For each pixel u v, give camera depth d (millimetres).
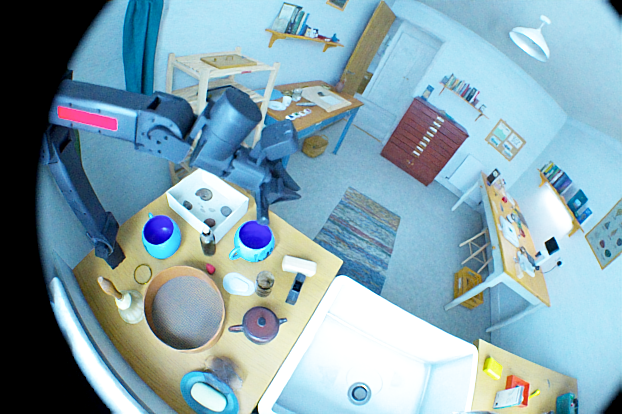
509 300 1912
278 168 353
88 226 198
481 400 460
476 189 3396
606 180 1247
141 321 274
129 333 237
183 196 530
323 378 566
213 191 598
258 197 306
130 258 338
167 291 354
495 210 2001
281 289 512
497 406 430
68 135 113
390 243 2124
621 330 530
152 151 191
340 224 2008
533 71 1880
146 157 913
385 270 1869
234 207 601
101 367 97
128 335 233
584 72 880
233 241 534
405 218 2520
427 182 3276
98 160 566
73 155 135
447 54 2563
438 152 2975
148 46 482
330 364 611
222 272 464
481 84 2606
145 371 209
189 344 310
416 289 1867
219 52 938
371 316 654
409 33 4057
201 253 464
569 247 1479
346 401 531
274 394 327
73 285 165
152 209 450
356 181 2586
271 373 359
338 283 598
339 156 2801
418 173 3256
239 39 1030
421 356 716
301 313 492
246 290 465
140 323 270
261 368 357
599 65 628
